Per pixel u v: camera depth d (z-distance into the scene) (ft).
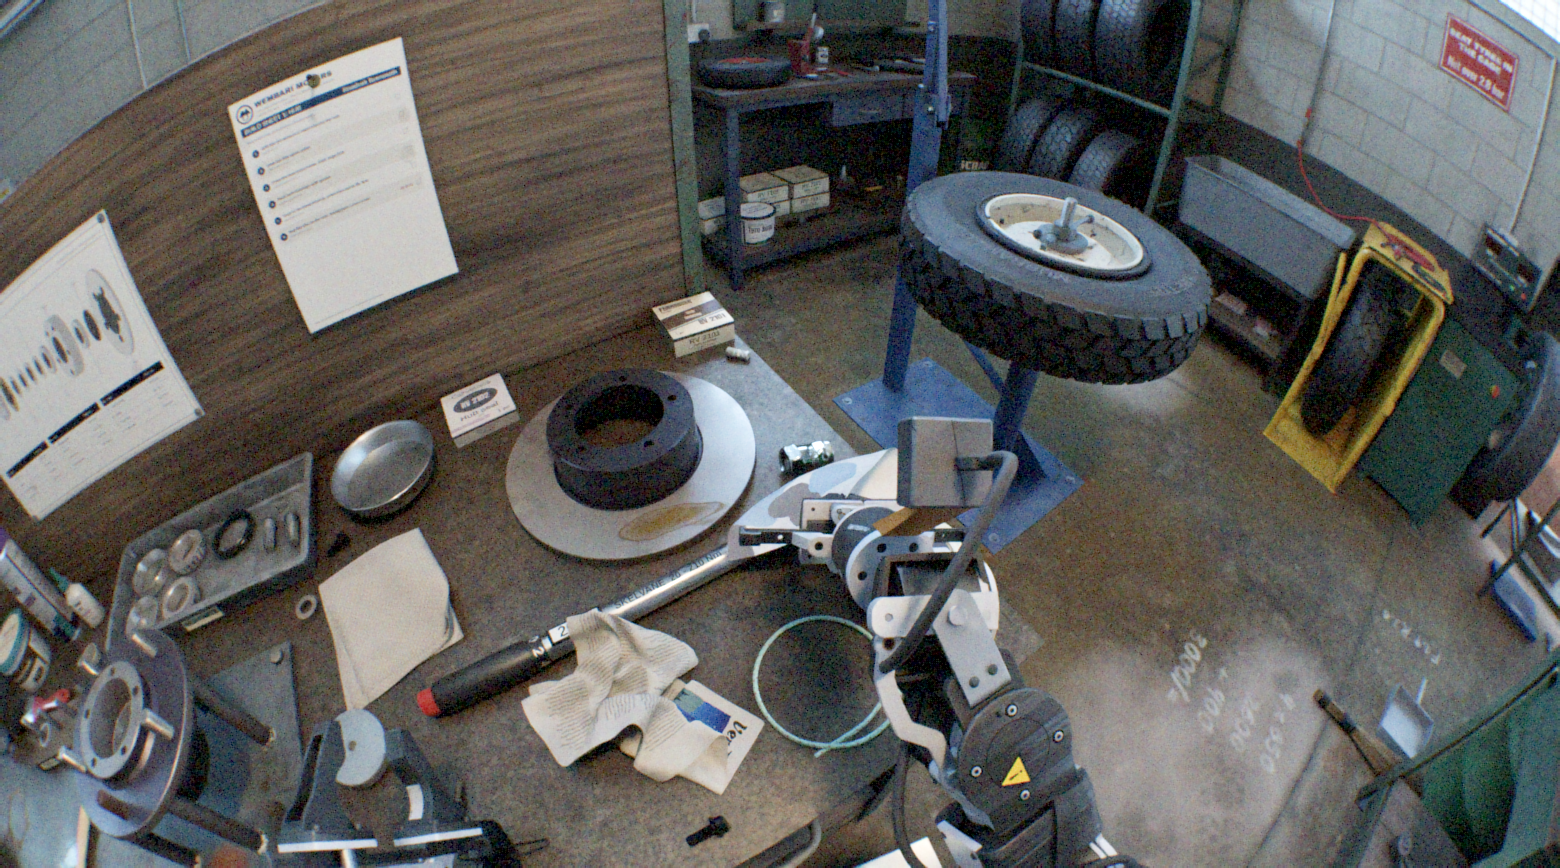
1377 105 4.764
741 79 6.724
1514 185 3.026
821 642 1.667
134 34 2.724
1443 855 1.706
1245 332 7.223
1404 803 2.291
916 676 0.881
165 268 1.298
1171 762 3.626
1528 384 3.280
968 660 0.813
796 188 9.293
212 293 1.489
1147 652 4.402
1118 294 3.330
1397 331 5.837
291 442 2.024
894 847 3.411
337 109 1.464
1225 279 8.602
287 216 1.549
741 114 8.864
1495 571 4.022
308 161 1.497
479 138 1.877
